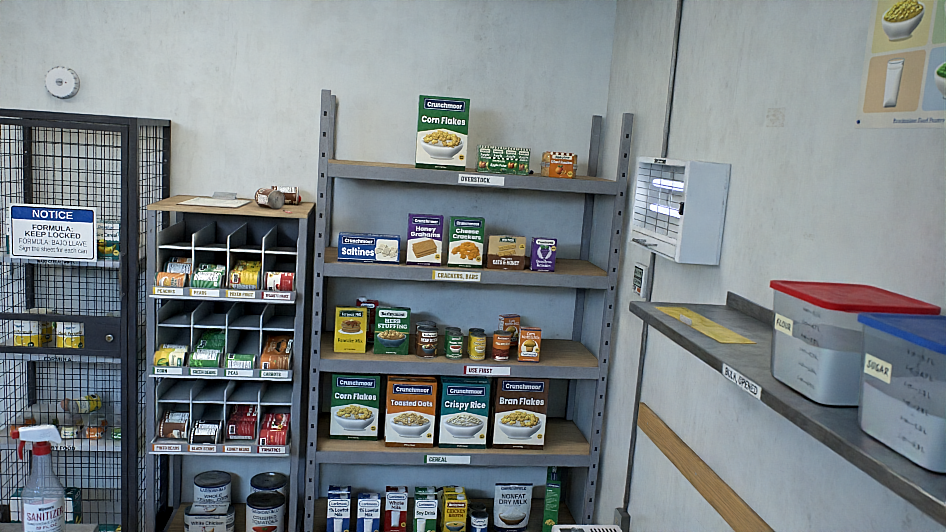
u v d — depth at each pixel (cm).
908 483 106.0
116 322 288.2
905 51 154.4
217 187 333.2
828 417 130.6
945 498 101.1
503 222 351.7
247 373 291.4
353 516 344.3
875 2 164.4
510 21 337.6
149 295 282.2
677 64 271.2
